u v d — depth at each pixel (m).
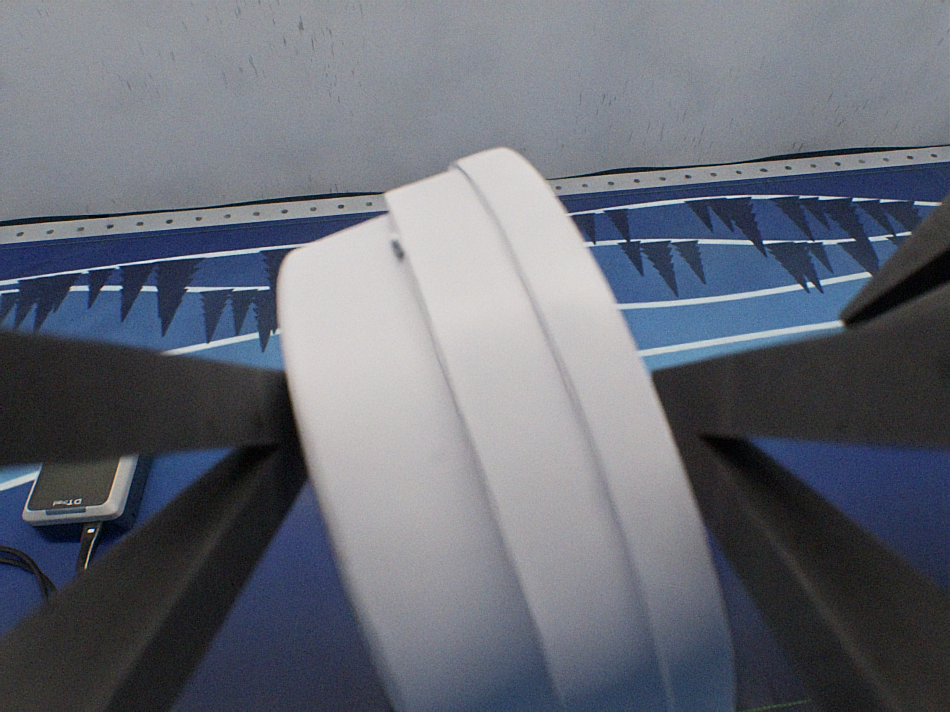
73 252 0.556
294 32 0.491
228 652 0.355
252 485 0.078
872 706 0.052
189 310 0.514
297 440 0.090
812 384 0.058
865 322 0.089
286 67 0.511
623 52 0.539
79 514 0.377
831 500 0.413
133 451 0.056
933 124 0.638
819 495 0.073
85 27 0.466
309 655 0.355
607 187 0.614
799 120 0.618
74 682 0.054
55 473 0.390
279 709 0.338
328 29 0.493
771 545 0.067
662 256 0.554
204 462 0.429
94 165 0.551
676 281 0.535
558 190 0.611
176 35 0.479
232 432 0.072
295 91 0.527
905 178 0.623
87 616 0.060
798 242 0.565
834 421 0.056
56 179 0.557
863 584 0.061
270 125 0.546
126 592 0.063
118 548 0.069
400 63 0.514
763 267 0.546
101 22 0.465
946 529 0.401
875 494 0.415
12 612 0.369
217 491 0.077
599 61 0.539
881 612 0.058
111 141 0.536
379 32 0.494
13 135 0.523
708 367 0.080
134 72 0.494
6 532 0.398
